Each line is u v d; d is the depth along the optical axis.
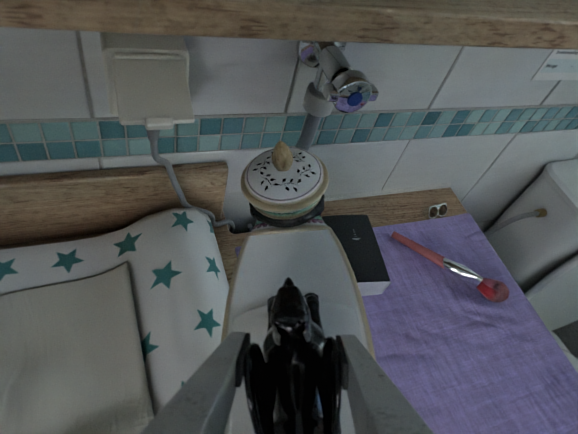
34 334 0.418
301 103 0.496
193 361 0.399
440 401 0.505
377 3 0.211
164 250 0.465
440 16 0.222
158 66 0.342
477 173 0.752
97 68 0.388
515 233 0.856
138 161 0.489
